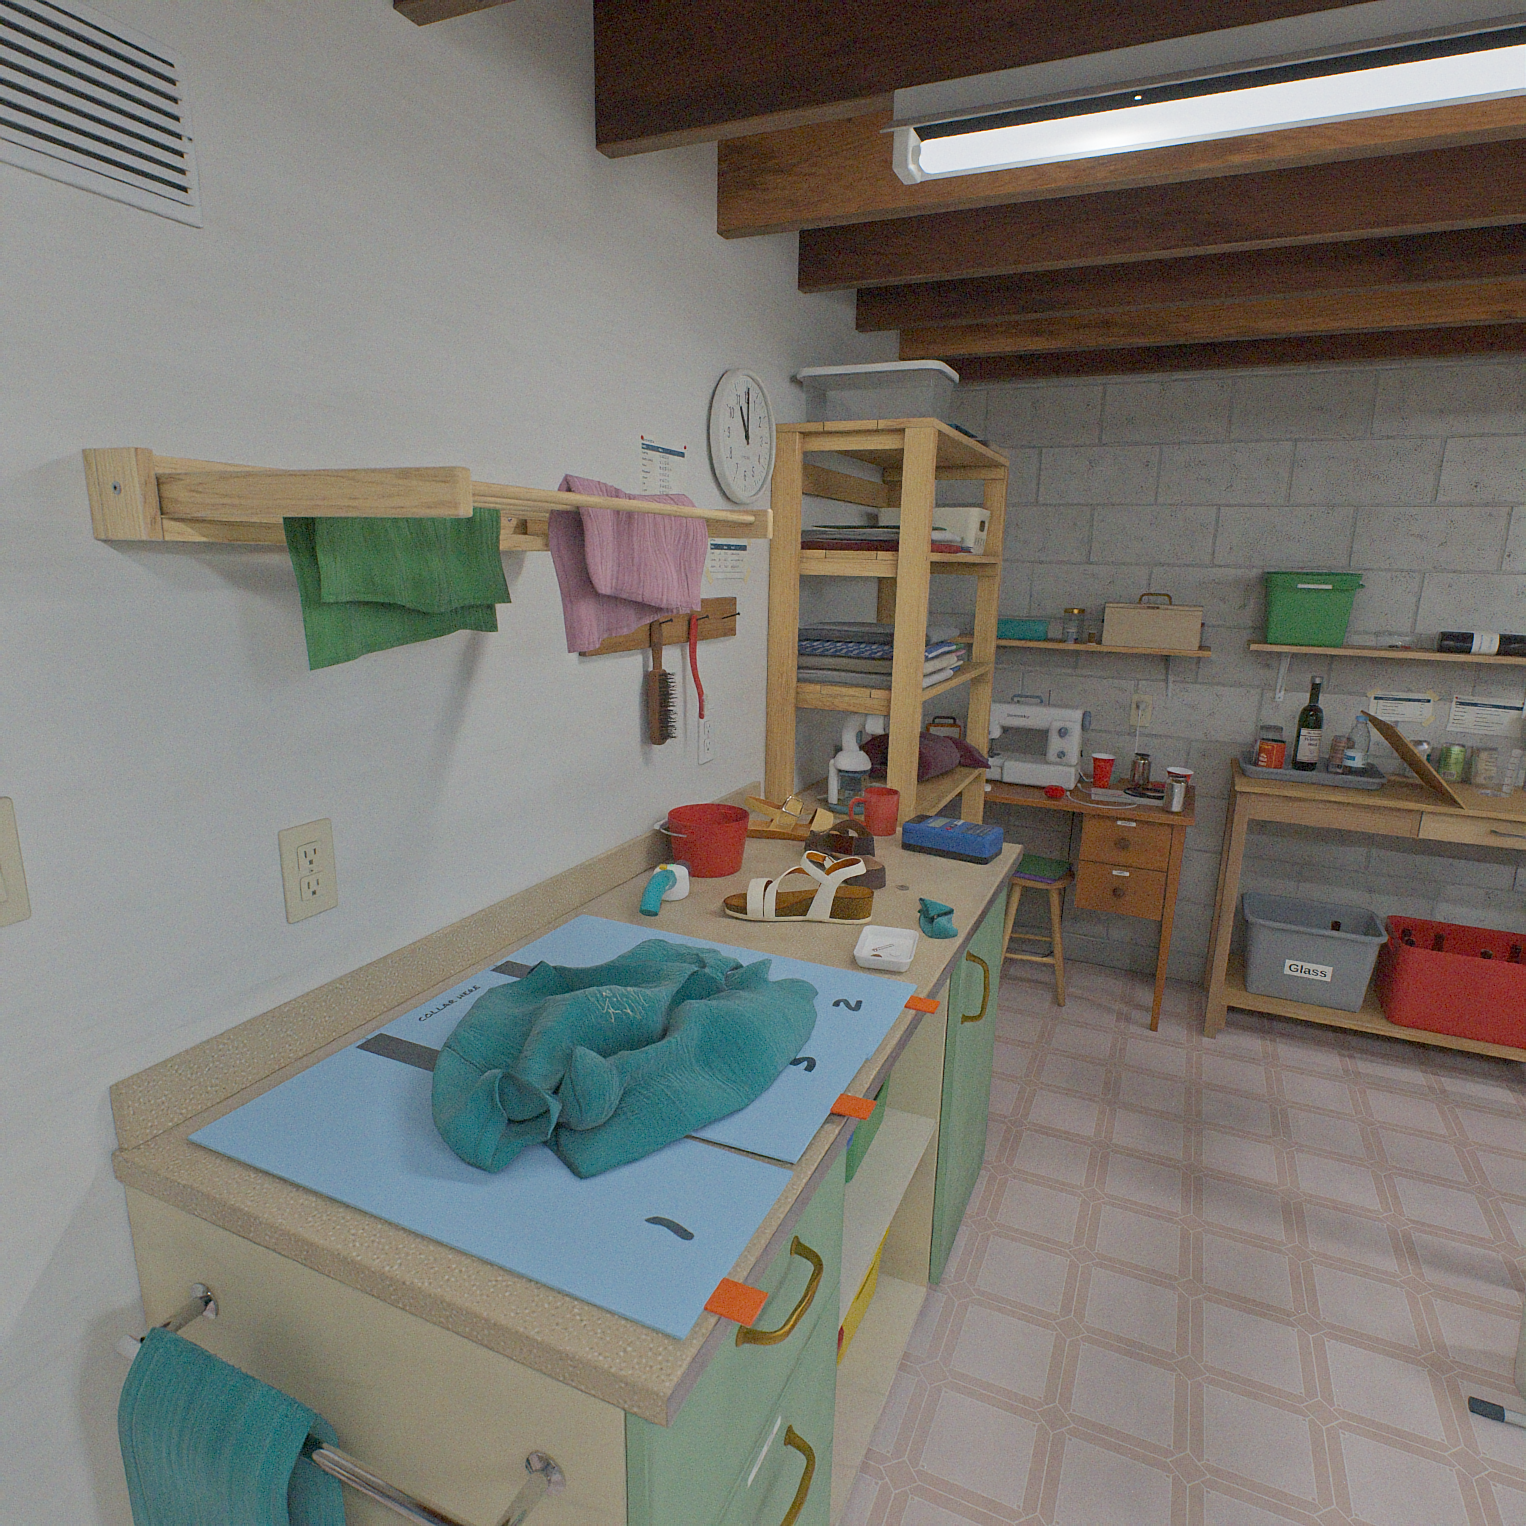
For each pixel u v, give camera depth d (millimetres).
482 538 1038
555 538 997
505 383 1324
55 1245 896
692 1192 885
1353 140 1382
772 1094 1037
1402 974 2819
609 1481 732
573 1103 923
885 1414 1665
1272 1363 1792
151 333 882
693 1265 794
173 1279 944
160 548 912
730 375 1857
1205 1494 1535
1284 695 3124
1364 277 2054
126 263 855
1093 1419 1665
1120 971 3515
